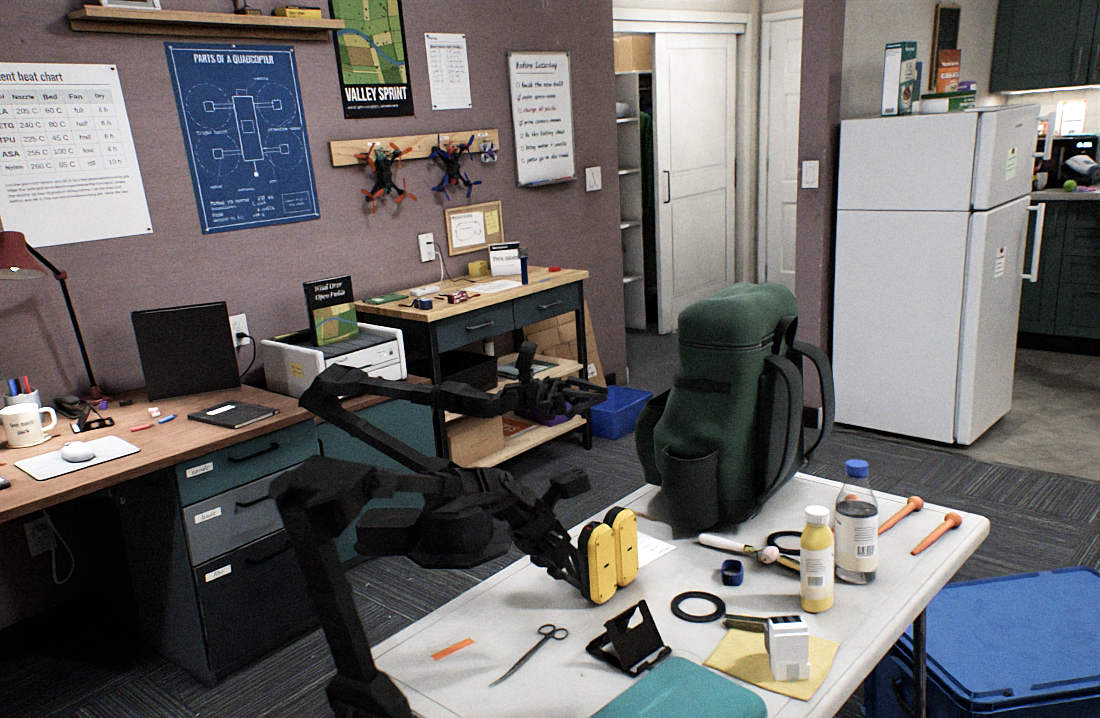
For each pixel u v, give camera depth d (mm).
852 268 3848
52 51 2618
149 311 2722
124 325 2860
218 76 2975
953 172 3495
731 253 6419
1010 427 4002
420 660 1347
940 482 3497
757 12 6162
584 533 1426
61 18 2625
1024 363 4870
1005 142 3480
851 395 4003
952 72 3747
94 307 2788
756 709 1106
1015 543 3022
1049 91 5211
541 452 4035
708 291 6261
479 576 2995
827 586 1398
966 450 3781
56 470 2223
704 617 1398
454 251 3840
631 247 6019
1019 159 3640
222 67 2981
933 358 3725
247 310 3162
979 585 2217
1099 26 4727
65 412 2671
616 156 4600
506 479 1205
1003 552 2969
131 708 2475
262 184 3136
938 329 3682
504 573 1576
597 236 4578
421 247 3694
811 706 1200
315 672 2552
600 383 4546
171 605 2563
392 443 1655
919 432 3847
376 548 1682
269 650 2676
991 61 5059
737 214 6455
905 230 3665
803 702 1208
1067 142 4850
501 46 3893
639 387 4873
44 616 2812
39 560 2785
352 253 3457
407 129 3574
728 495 1654
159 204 2888
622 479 3688
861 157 3705
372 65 3409
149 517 2509
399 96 3521
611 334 4788
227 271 3087
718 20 5799
